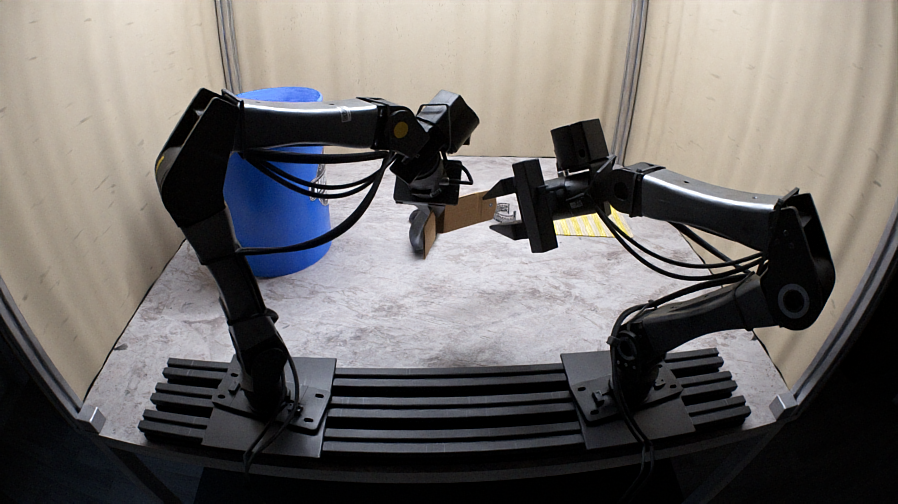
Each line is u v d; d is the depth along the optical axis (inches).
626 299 34.95
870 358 48.12
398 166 22.64
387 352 30.41
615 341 21.96
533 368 27.18
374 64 51.78
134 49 30.03
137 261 33.59
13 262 18.38
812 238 13.64
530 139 58.13
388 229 43.76
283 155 16.61
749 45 28.53
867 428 46.03
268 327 20.44
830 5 17.69
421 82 53.45
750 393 25.73
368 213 46.39
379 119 19.40
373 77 52.76
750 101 30.11
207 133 14.22
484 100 54.91
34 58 17.95
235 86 50.40
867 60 15.77
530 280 37.16
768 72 26.86
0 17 13.06
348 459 22.68
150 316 32.35
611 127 57.12
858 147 18.55
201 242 16.20
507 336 31.74
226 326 31.96
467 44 50.66
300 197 34.47
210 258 16.78
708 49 34.96
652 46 46.12
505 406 25.09
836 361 20.15
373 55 51.07
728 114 33.62
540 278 37.39
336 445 22.40
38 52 18.21
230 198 32.33
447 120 22.04
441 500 39.80
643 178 18.68
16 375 52.53
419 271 38.16
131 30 28.94
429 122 23.12
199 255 16.53
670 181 17.87
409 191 26.57
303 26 48.14
